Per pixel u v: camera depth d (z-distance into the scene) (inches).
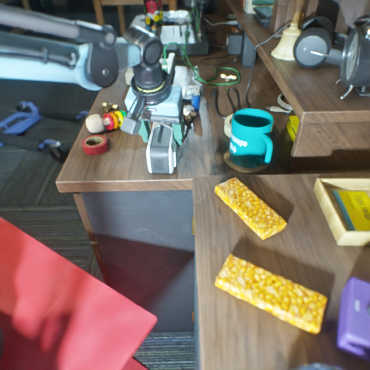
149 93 19.71
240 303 13.57
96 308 19.93
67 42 15.22
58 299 20.44
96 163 25.66
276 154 26.41
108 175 24.40
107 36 13.51
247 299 13.46
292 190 19.29
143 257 31.30
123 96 35.72
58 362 17.48
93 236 29.02
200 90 36.58
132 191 25.18
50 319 19.40
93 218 27.24
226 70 41.81
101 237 29.03
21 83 113.28
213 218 17.51
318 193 18.41
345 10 32.42
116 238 29.18
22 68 12.73
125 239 29.31
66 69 14.14
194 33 49.36
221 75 40.43
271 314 13.17
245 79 39.30
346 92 21.33
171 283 34.73
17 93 106.47
